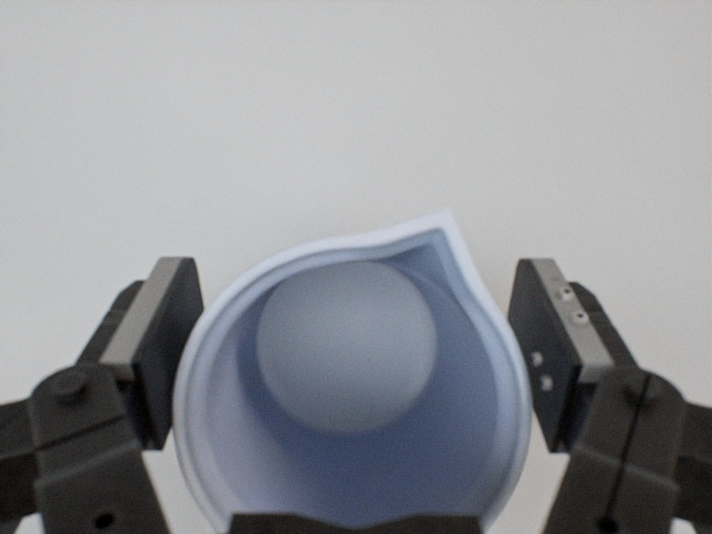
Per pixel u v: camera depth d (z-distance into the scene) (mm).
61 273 197
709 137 199
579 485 66
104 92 194
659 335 203
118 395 85
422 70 196
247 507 117
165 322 106
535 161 198
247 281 108
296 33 194
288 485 141
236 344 147
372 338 197
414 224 109
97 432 79
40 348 198
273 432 166
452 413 153
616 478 66
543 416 107
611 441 78
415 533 68
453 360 164
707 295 202
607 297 202
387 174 198
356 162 197
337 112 196
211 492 112
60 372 90
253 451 142
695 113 199
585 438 78
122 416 81
